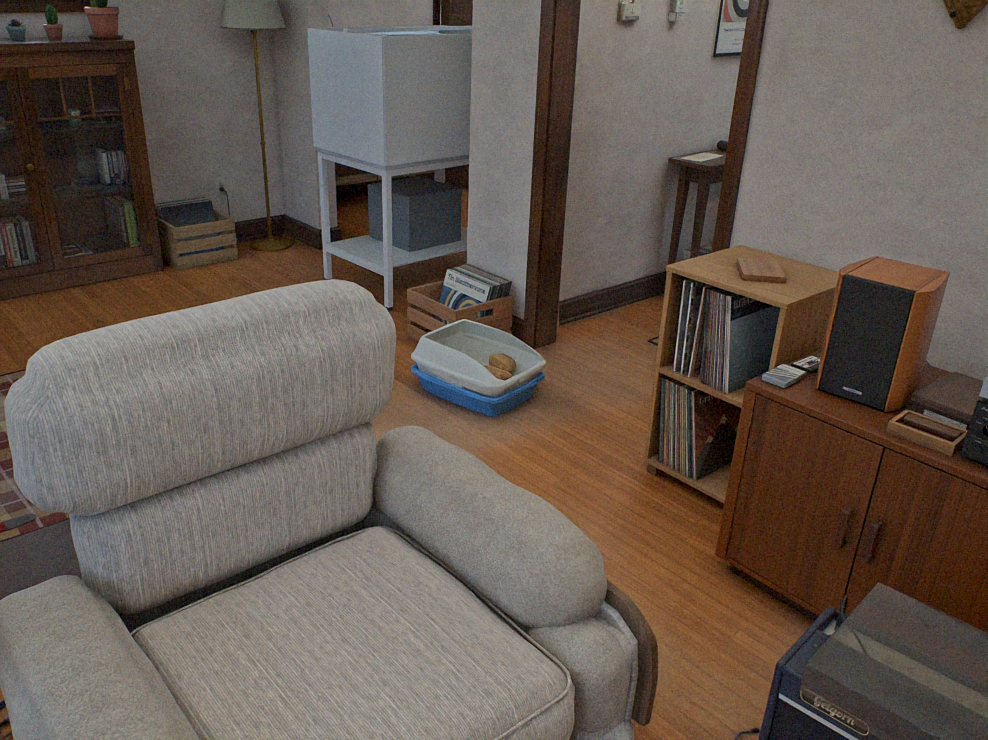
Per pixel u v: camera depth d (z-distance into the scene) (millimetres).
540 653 1558
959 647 2002
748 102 2823
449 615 1611
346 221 5954
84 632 1427
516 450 3156
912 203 2521
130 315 4264
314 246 5369
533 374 3440
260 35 5111
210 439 1546
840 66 2580
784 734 1646
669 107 4286
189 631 1567
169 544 1590
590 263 4317
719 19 4267
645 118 4200
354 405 1742
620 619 1622
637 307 4556
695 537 2695
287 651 1514
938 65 2371
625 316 4430
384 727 1369
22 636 1420
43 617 1458
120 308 4347
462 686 1458
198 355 1527
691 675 2162
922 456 1950
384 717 1386
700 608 2393
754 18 2737
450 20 6554
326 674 1465
